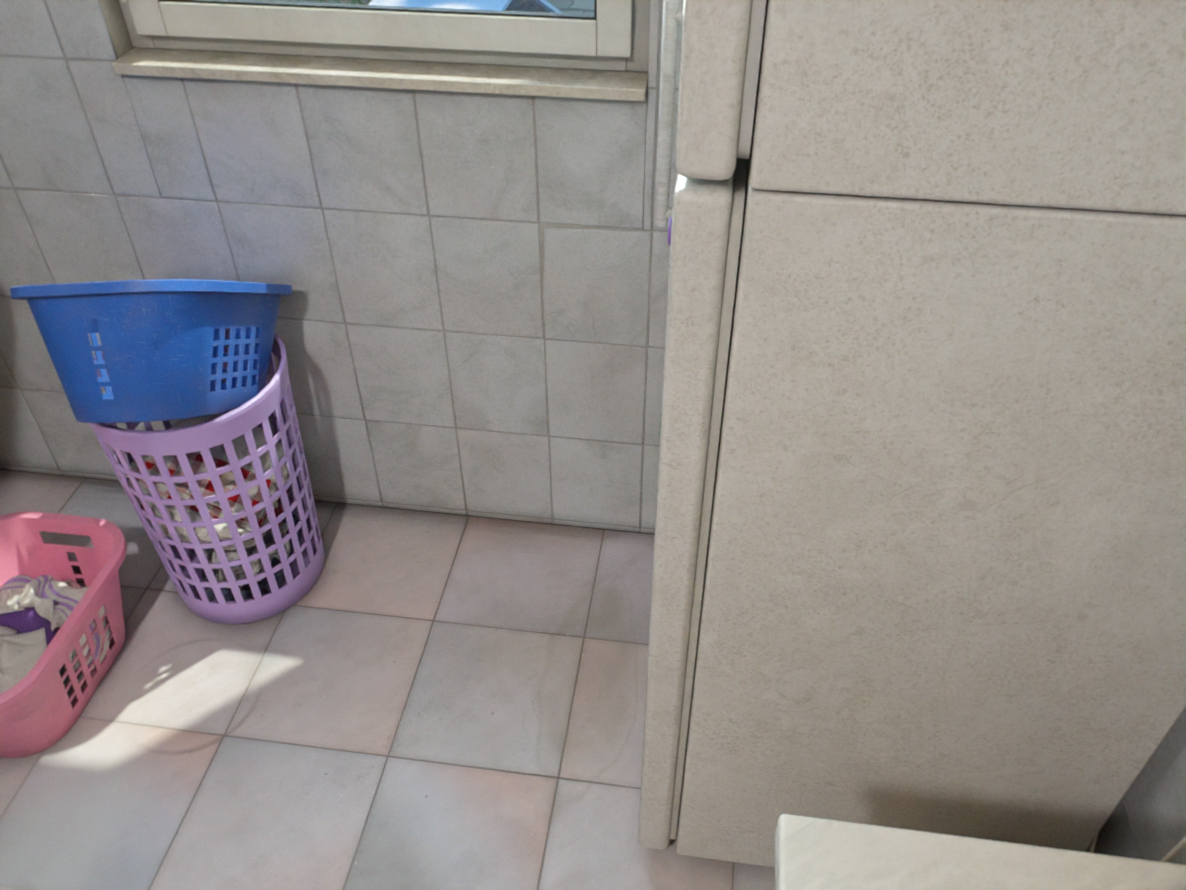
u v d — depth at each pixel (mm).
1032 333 869
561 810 1696
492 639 1976
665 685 1293
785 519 1063
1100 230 798
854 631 1169
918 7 707
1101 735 1234
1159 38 698
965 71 731
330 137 1668
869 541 1067
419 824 1677
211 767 1760
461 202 1715
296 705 1859
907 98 750
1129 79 719
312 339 1966
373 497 2249
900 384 925
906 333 887
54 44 1627
